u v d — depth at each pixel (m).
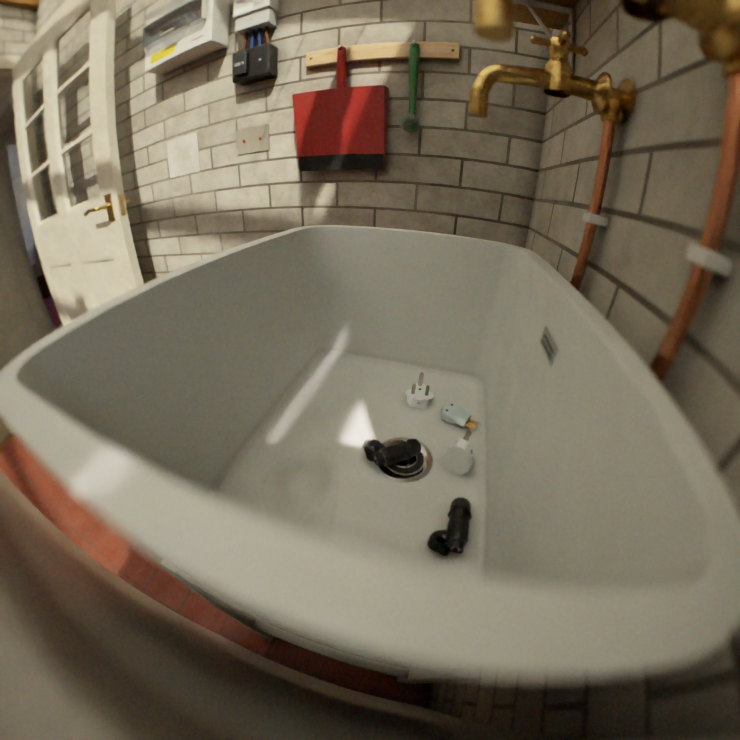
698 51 0.067
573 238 0.389
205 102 0.661
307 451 0.463
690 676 0.062
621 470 0.135
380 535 0.352
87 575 0.130
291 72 0.579
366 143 0.633
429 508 0.384
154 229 0.980
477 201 0.679
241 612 0.463
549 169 0.502
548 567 0.178
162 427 0.296
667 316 0.178
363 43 0.502
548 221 0.515
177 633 0.170
